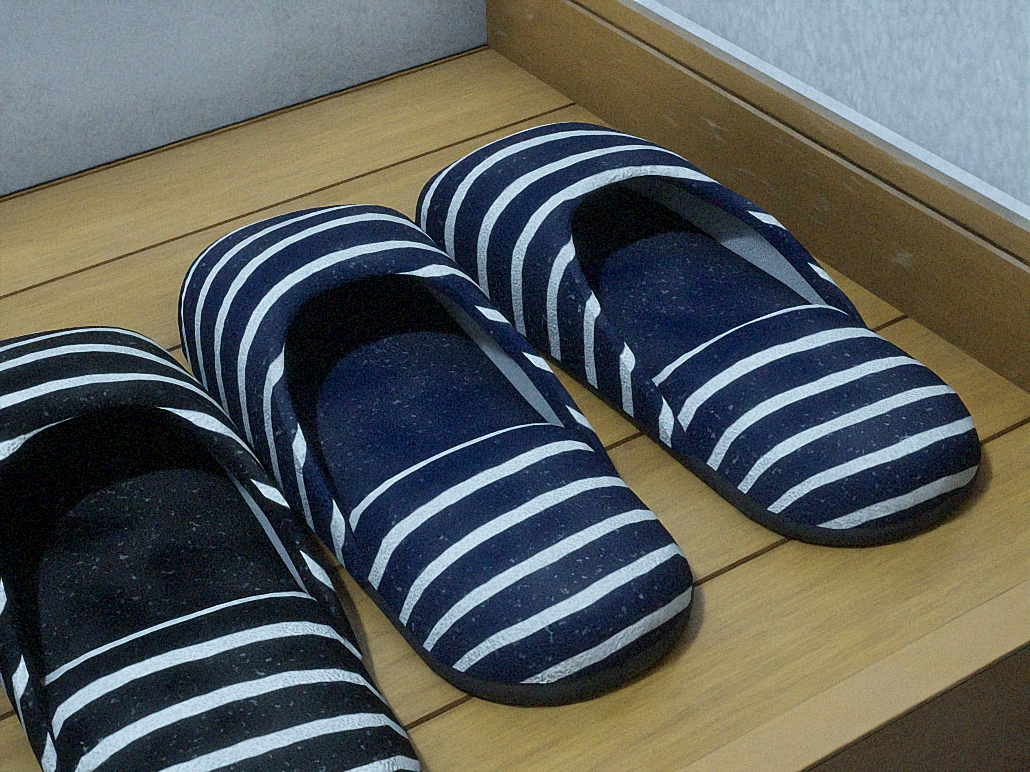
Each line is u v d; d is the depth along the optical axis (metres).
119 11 0.821
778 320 0.671
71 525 0.614
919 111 0.701
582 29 0.864
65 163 0.842
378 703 0.541
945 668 0.575
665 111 0.829
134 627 0.569
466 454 0.615
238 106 0.879
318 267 0.673
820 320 0.674
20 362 0.629
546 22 0.889
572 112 0.884
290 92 0.892
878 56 0.709
